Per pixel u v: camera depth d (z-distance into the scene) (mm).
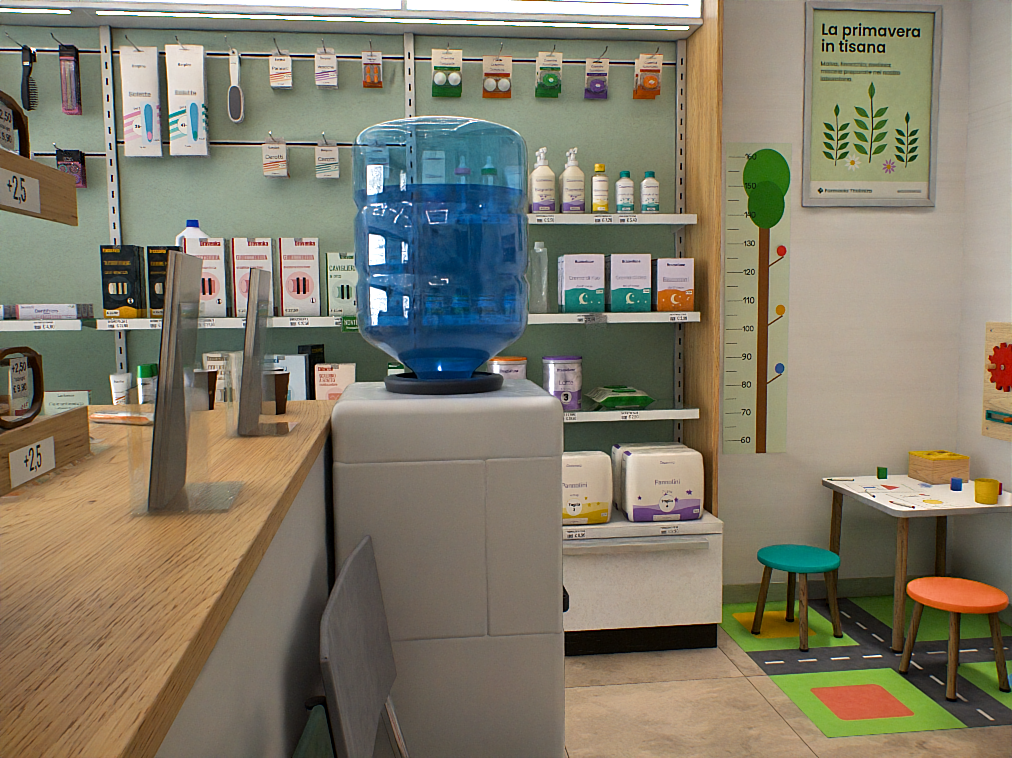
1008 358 2945
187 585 537
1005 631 2935
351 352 2981
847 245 3171
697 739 2246
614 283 2793
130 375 2704
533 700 1290
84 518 706
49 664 423
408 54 2900
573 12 2783
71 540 641
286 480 845
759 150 3098
